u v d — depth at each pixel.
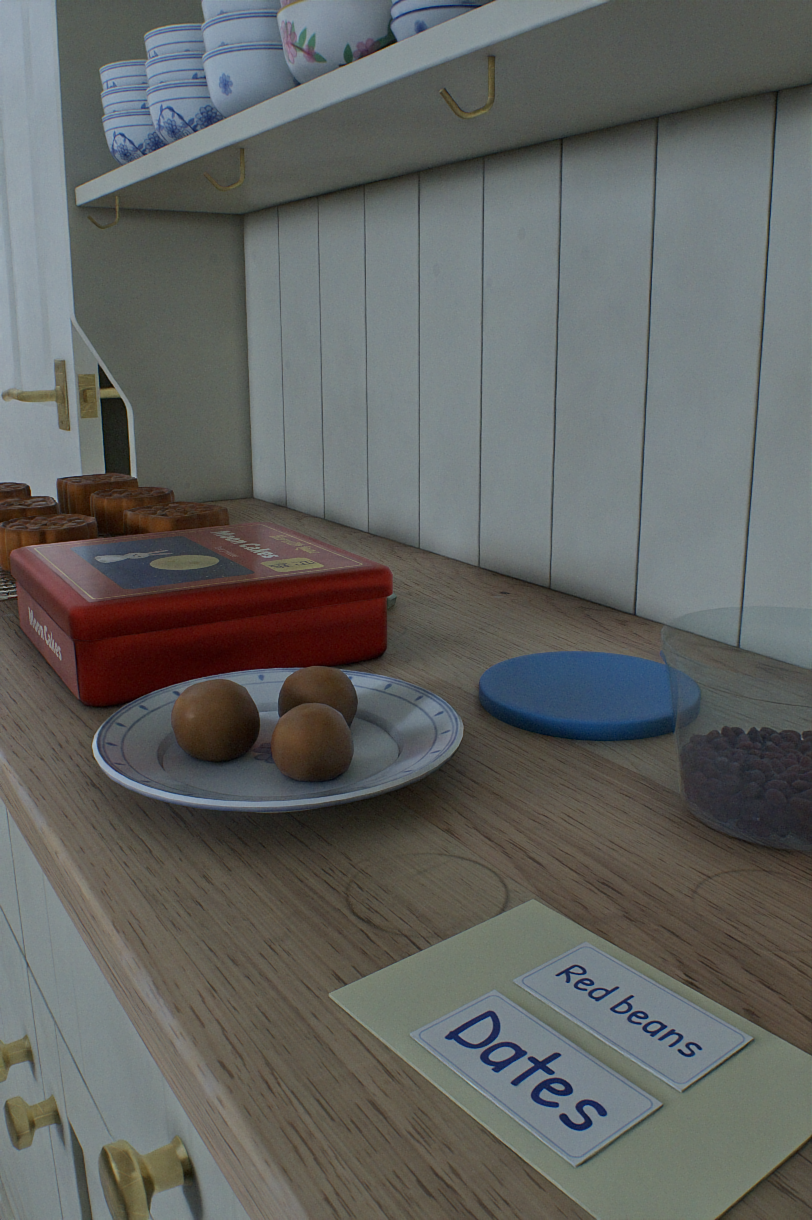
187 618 0.576
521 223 0.795
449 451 0.921
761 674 0.623
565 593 0.814
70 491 1.054
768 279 0.612
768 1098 0.272
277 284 1.160
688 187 0.653
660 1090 0.276
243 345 1.249
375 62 0.582
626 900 0.374
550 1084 0.278
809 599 0.621
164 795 0.414
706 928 0.356
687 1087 0.277
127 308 1.164
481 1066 0.285
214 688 0.476
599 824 0.433
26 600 0.677
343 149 0.787
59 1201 0.708
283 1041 0.299
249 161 0.838
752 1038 0.295
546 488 0.815
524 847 0.414
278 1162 0.254
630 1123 0.263
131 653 0.567
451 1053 0.291
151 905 0.372
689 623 0.707
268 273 1.176
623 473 0.741
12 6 1.433
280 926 0.359
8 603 0.794
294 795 0.433
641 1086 0.278
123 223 1.141
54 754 0.507
